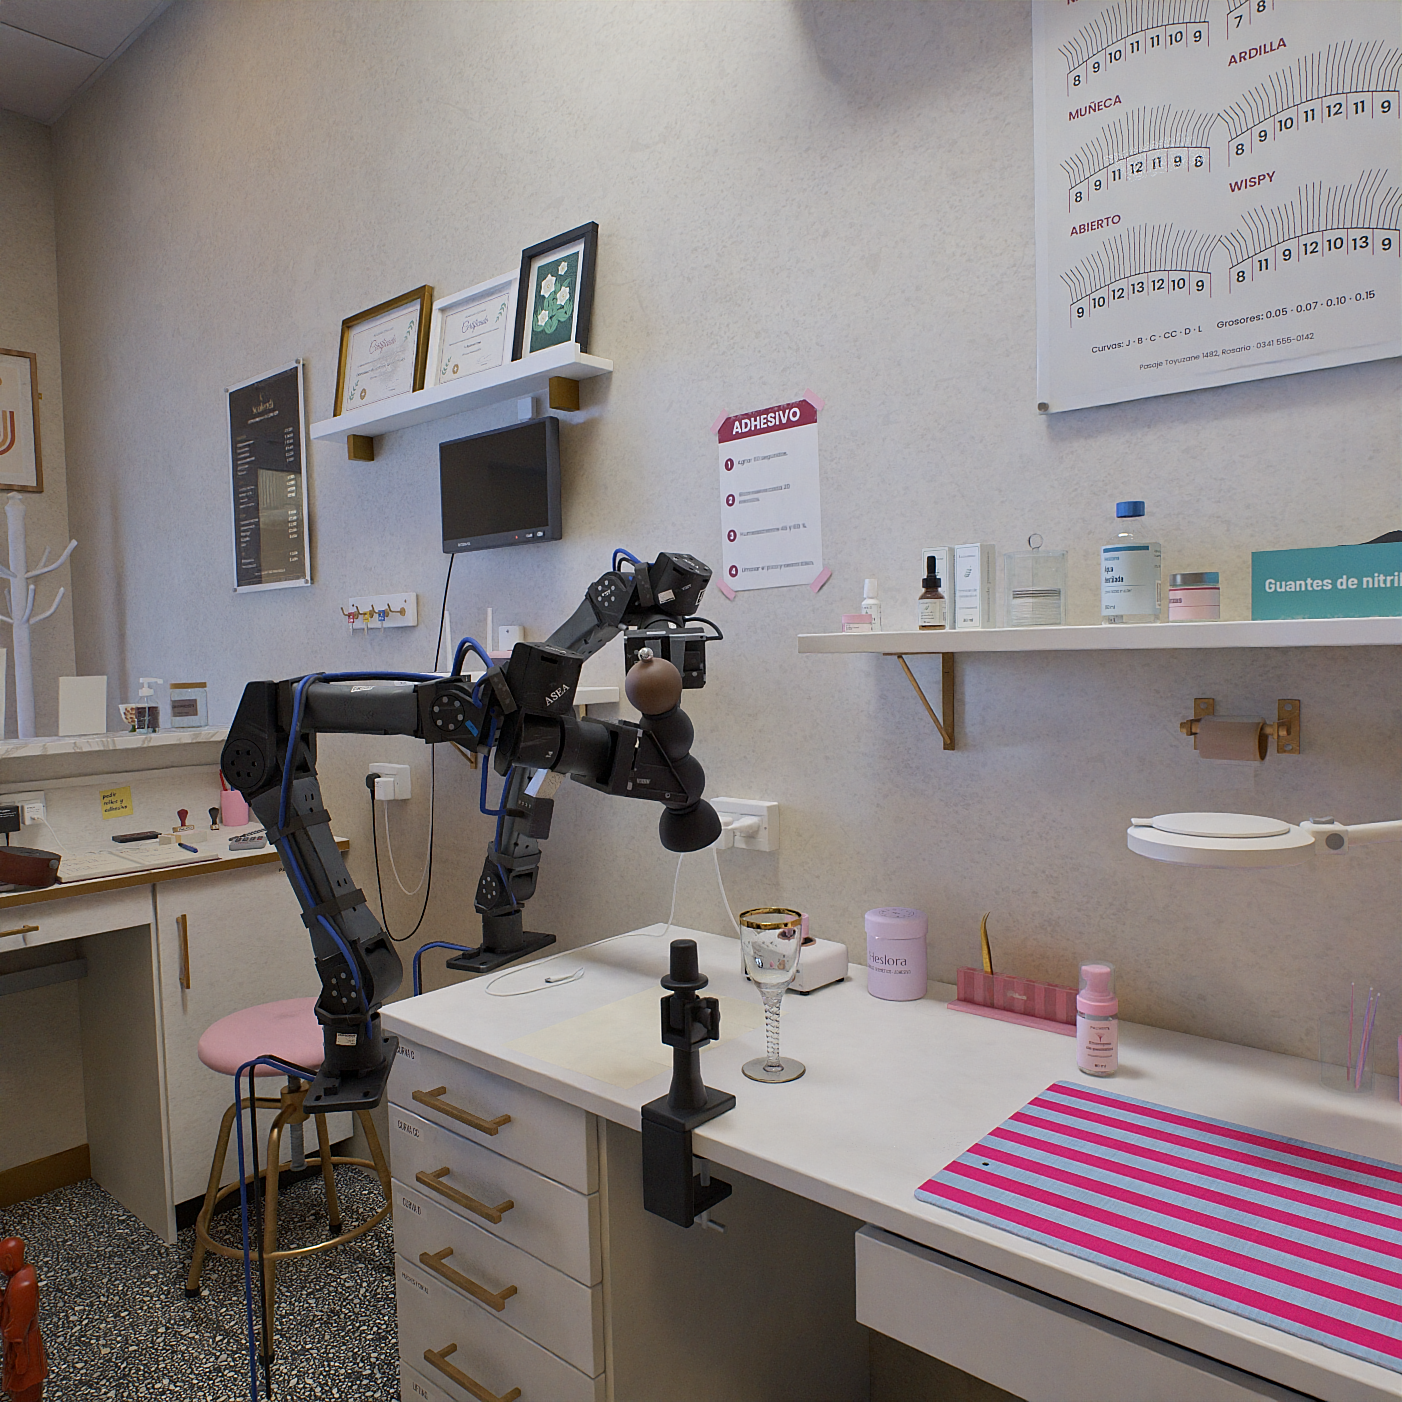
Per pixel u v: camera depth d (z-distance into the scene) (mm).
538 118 1923
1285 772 1171
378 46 2245
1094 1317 802
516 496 1922
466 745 1081
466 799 2176
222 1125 2026
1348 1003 1141
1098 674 1303
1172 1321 738
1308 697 1152
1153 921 1274
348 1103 1093
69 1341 1910
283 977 2390
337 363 2415
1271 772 1180
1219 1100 1069
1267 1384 723
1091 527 1299
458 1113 1255
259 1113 2352
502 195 2001
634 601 1408
